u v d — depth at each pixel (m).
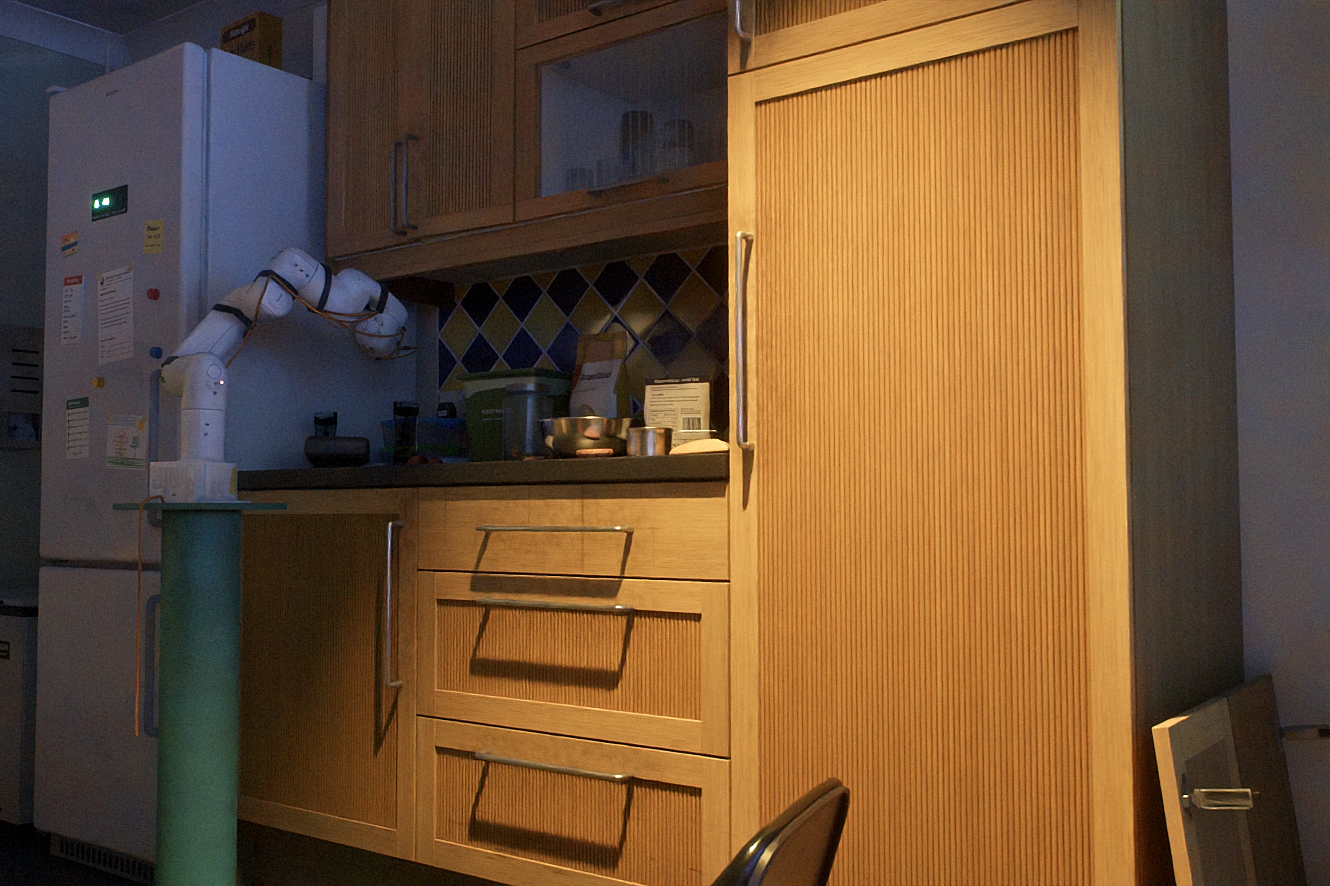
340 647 2.447
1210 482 1.884
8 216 3.783
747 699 1.872
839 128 1.820
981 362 1.676
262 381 2.819
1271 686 1.950
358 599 2.423
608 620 2.045
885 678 1.743
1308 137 1.997
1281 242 2.015
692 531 1.945
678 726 1.947
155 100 2.758
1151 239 1.669
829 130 1.830
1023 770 1.620
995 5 1.679
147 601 2.619
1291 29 2.018
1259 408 2.025
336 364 2.987
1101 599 1.564
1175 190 1.775
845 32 1.816
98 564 2.943
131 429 2.763
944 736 1.687
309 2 3.555
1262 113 2.039
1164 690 1.651
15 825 3.137
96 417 2.856
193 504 2.193
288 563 2.557
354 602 2.427
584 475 2.066
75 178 2.953
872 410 1.771
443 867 2.246
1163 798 1.486
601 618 2.055
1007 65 1.672
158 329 2.716
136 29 3.955
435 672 2.279
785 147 1.874
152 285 2.737
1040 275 1.633
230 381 2.753
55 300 2.988
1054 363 1.618
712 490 1.925
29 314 3.824
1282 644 1.991
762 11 1.909
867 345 1.780
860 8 1.803
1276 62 2.029
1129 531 1.555
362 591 2.414
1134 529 1.566
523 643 2.155
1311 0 2.002
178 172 2.693
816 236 1.837
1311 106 1.996
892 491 1.747
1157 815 1.607
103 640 2.801
